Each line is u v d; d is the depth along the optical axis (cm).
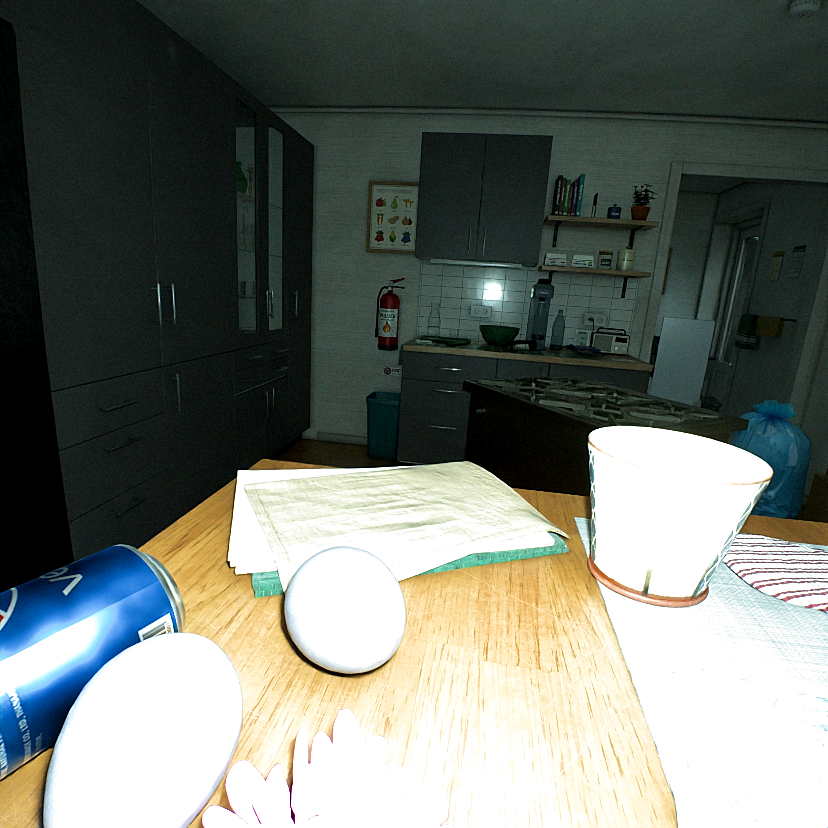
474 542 35.4
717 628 29.3
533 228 303.1
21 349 135.2
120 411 183.9
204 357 236.9
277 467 51.3
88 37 149.7
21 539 140.9
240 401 277.3
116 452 183.8
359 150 340.3
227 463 269.5
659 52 229.5
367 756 20.1
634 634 28.5
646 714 22.8
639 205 312.1
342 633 21.1
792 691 24.0
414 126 331.1
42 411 144.2
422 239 315.0
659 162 313.5
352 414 389.3
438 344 320.2
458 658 26.1
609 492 31.0
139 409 194.3
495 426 210.8
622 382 295.4
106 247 168.4
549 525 38.9
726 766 19.8
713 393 529.2
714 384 528.8
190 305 221.0
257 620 28.0
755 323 399.8
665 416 171.8
